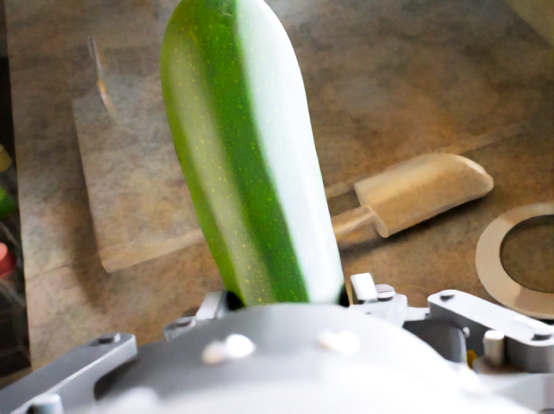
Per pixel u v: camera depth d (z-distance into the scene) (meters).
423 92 0.831
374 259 0.664
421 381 0.103
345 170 0.730
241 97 0.249
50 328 0.615
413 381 0.101
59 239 0.688
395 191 0.710
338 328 0.113
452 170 0.736
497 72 0.870
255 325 0.111
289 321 0.113
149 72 0.857
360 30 0.927
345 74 0.858
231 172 0.242
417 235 0.684
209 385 0.089
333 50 0.895
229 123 0.246
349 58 0.882
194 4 0.261
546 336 0.172
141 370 0.108
